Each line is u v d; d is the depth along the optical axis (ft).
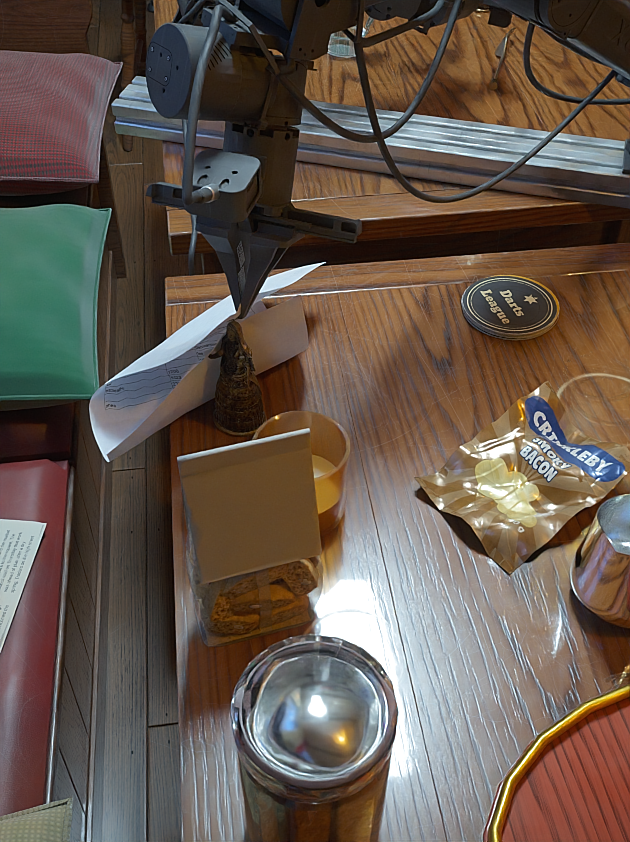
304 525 2.065
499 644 2.265
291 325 2.711
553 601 2.352
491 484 2.579
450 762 2.060
